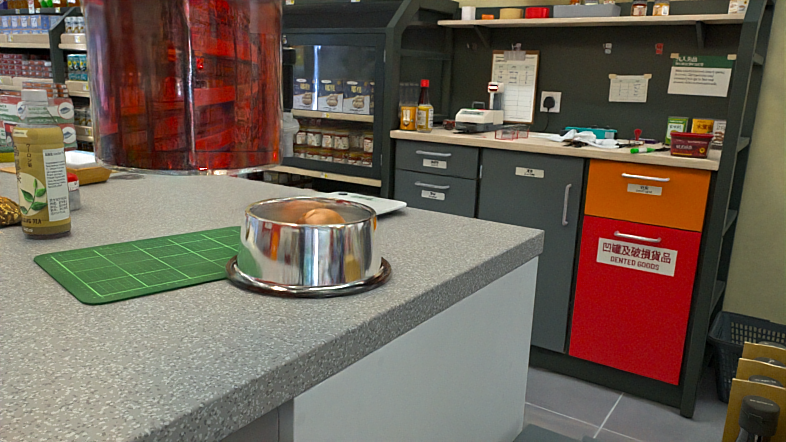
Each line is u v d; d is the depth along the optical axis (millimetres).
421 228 1025
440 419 816
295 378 549
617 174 2162
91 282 702
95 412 446
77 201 1055
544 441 1027
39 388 476
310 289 692
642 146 2351
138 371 508
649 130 2553
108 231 931
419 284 747
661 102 2510
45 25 4121
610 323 2267
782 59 2293
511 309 972
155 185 1308
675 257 2103
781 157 2346
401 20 2575
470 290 831
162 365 519
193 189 1281
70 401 459
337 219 747
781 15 2272
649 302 2177
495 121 2788
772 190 2381
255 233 708
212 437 476
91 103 4732
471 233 1004
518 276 974
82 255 799
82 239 884
